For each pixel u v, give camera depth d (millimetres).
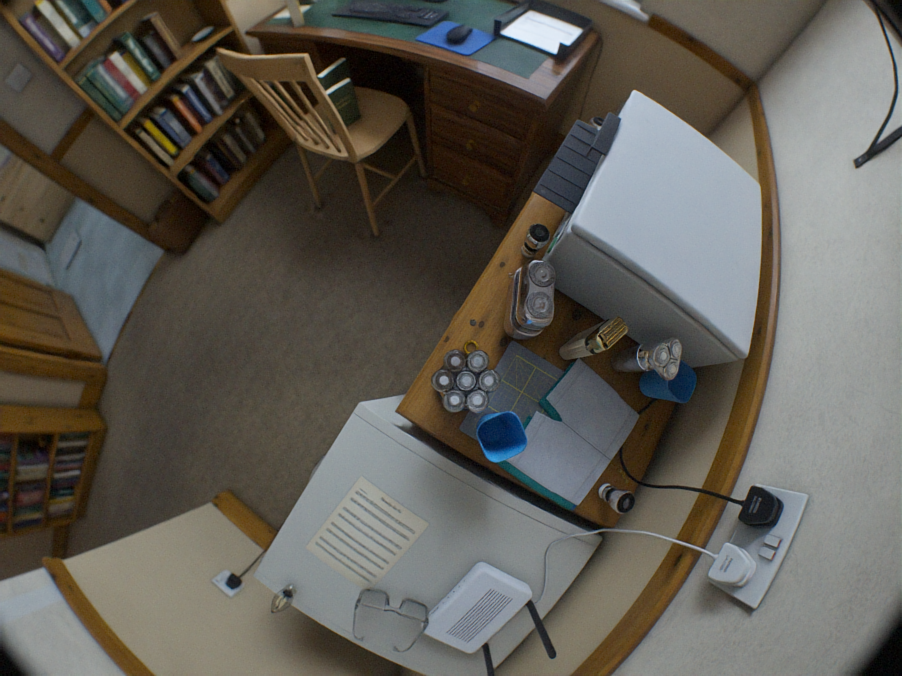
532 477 466
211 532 802
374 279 1310
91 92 448
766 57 423
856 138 168
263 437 1154
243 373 1214
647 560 337
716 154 409
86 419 1003
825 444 169
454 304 1286
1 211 807
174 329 1257
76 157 600
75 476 910
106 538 942
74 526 920
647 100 433
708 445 372
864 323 159
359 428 501
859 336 164
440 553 450
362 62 1068
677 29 564
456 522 464
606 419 487
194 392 1189
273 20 783
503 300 541
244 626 525
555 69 665
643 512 422
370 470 485
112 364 1206
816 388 214
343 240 1354
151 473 1081
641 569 334
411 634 405
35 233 1237
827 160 248
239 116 1165
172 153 938
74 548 870
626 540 412
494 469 482
